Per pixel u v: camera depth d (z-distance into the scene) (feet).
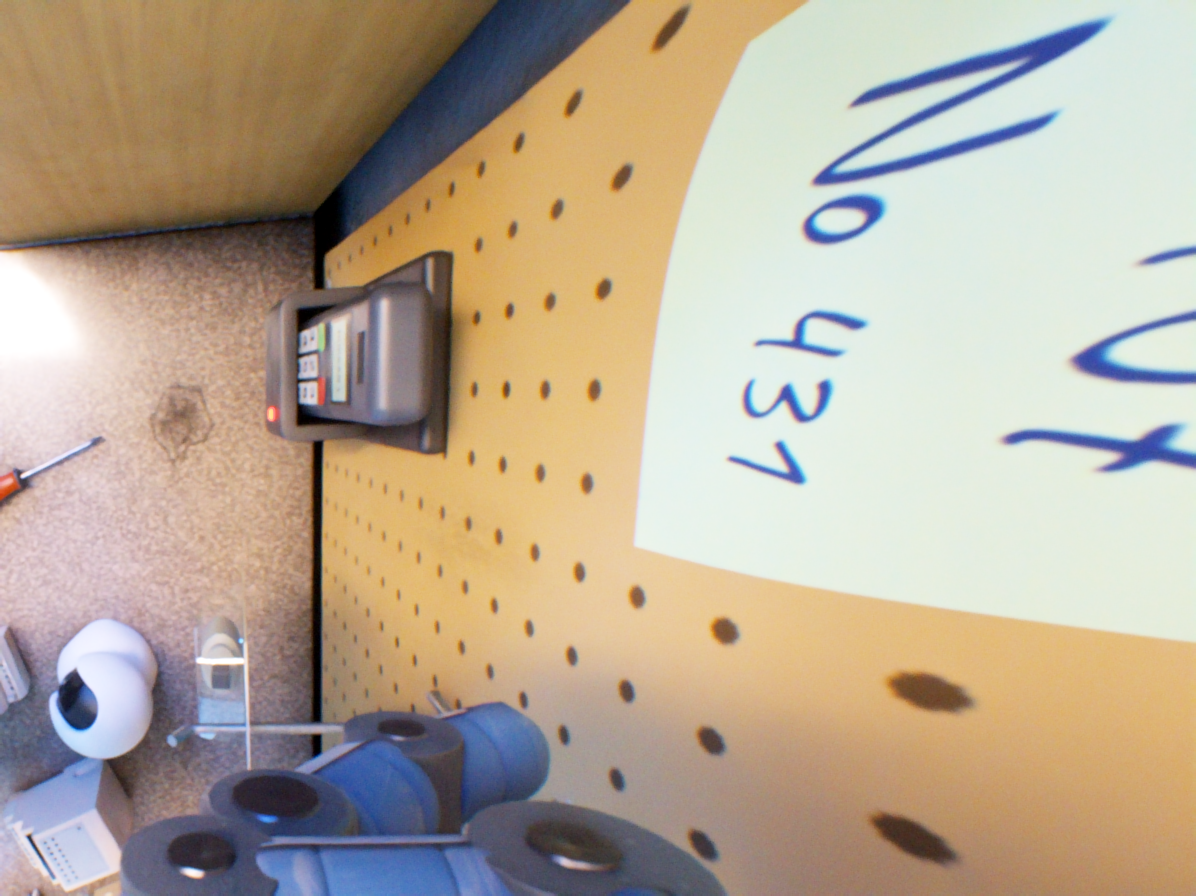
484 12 0.766
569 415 0.651
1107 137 0.379
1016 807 0.396
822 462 0.426
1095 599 0.368
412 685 1.121
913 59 0.429
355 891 0.204
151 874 0.218
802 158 0.454
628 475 0.571
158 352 1.700
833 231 0.434
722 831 0.507
